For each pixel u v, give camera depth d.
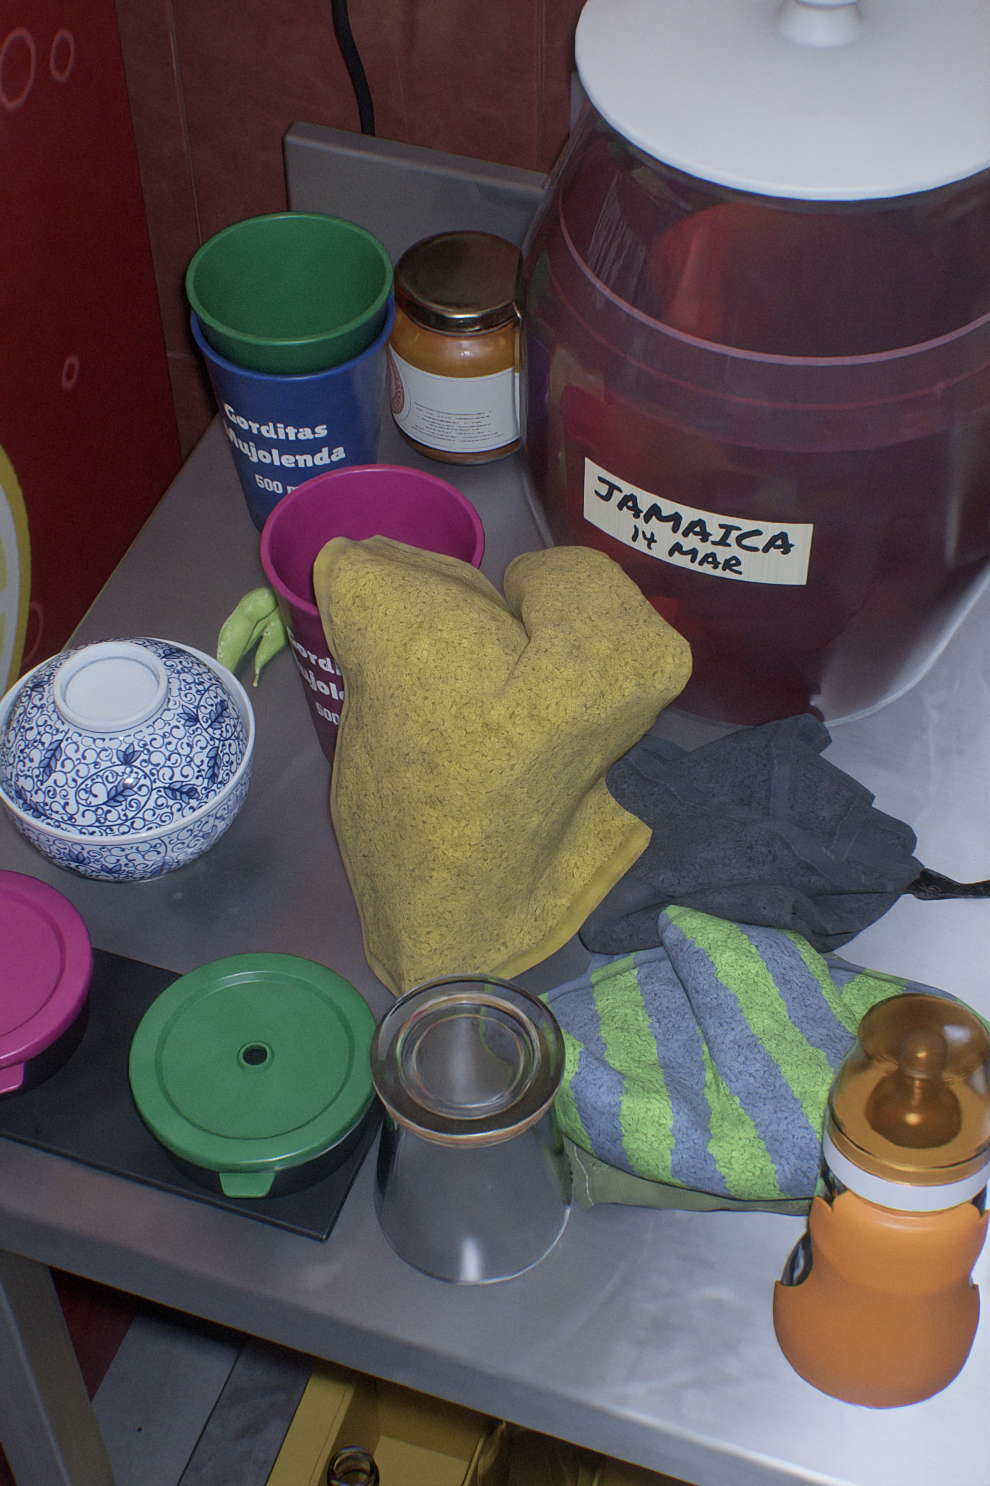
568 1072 0.908
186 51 1.279
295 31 1.244
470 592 0.935
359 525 1.056
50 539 1.290
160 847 0.990
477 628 0.919
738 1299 0.920
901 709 1.113
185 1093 0.936
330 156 1.233
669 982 0.964
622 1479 1.540
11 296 1.178
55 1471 1.253
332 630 0.947
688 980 0.945
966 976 1.016
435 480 1.033
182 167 1.340
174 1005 0.959
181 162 1.337
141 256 1.306
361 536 1.061
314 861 1.058
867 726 1.107
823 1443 0.883
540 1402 0.906
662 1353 0.906
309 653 1.017
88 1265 0.959
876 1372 0.860
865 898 1.020
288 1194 0.945
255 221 1.116
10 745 0.997
